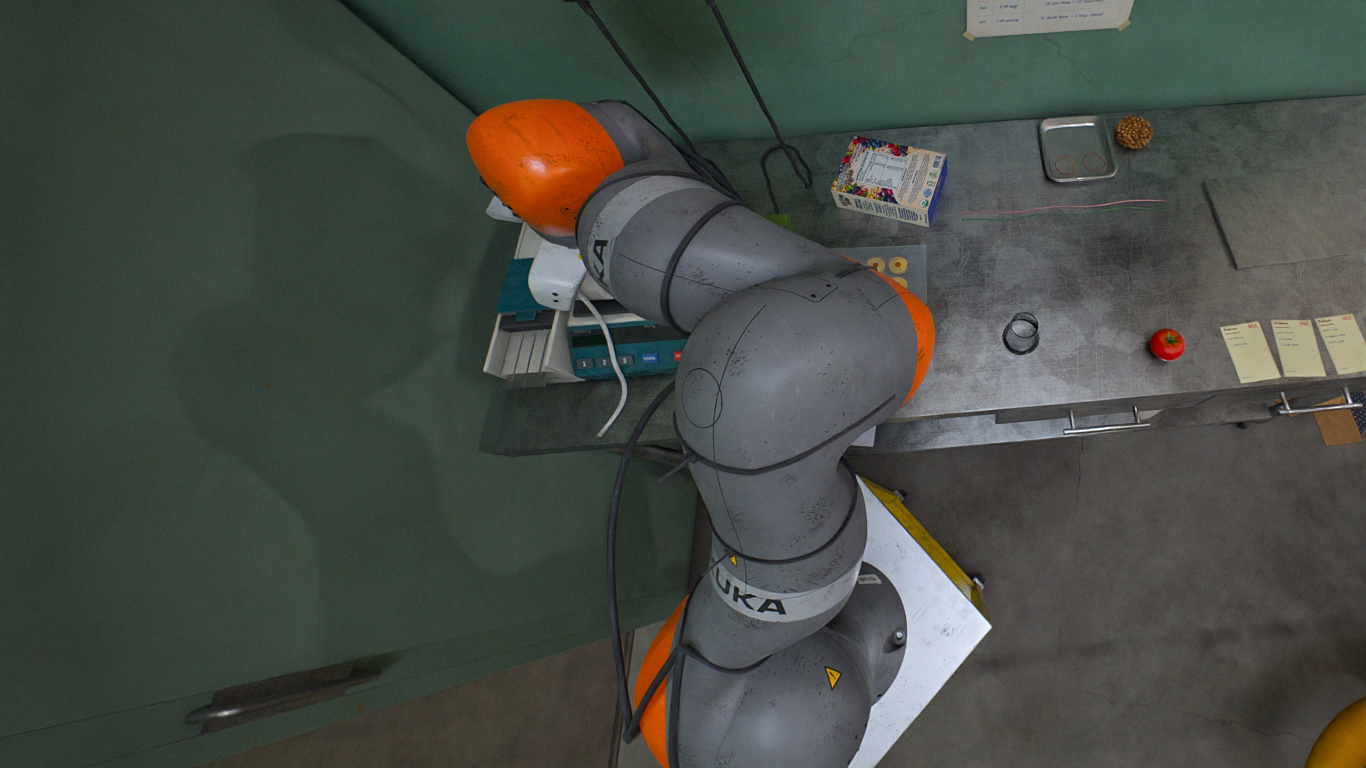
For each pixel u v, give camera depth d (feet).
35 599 1.525
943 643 2.898
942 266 3.326
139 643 1.708
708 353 1.054
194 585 1.840
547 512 3.434
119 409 1.707
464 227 3.006
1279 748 4.613
